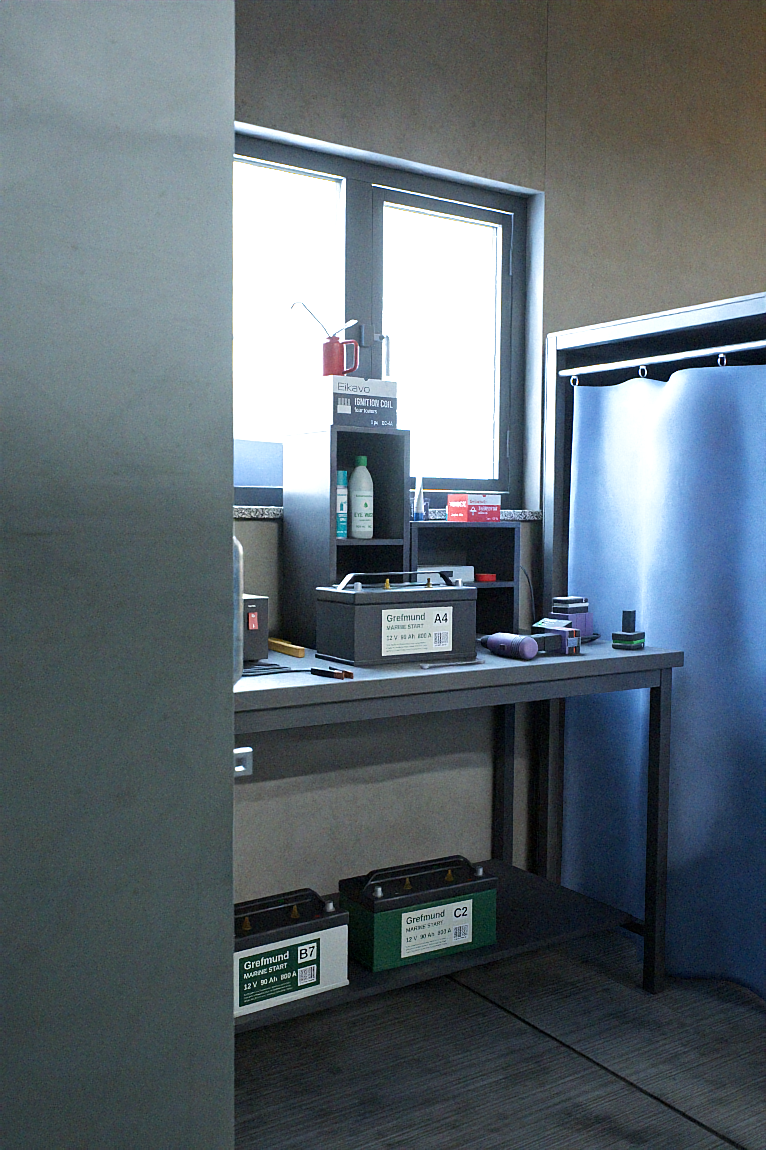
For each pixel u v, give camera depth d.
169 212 0.872
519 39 3.277
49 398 0.827
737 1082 2.402
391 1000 2.797
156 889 0.898
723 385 2.791
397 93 3.047
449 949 2.619
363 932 2.549
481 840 3.368
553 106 3.366
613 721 3.224
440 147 3.138
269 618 2.915
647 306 3.641
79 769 0.856
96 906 0.870
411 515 2.970
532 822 3.482
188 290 0.884
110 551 0.860
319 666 2.454
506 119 3.266
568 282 3.440
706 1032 2.636
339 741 3.059
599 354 3.368
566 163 3.408
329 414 2.711
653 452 2.919
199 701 0.910
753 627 2.804
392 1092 2.349
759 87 3.895
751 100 3.875
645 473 2.976
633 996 2.832
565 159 3.405
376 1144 2.153
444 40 3.126
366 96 2.992
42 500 0.828
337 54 2.934
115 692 0.869
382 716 2.317
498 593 3.101
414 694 2.361
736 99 3.830
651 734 2.822
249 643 2.484
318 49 2.901
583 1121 2.242
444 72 3.132
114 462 0.858
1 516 0.812
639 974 2.969
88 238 0.837
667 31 3.623
